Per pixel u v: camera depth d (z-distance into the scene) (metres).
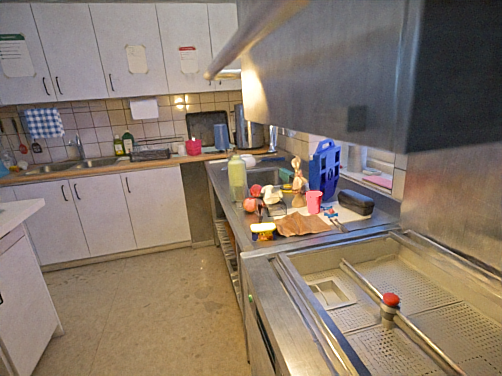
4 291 1.302
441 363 0.608
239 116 2.511
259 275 0.832
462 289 0.845
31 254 1.553
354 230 1.062
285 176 1.866
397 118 0.241
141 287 2.173
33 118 2.284
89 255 2.467
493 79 0.239
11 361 1.289
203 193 2.546
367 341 0.725
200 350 1.582
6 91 2.159
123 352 1.606
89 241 2.429
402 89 0.231
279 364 0.606
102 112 2.671
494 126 0.255
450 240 0.861
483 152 0.728
